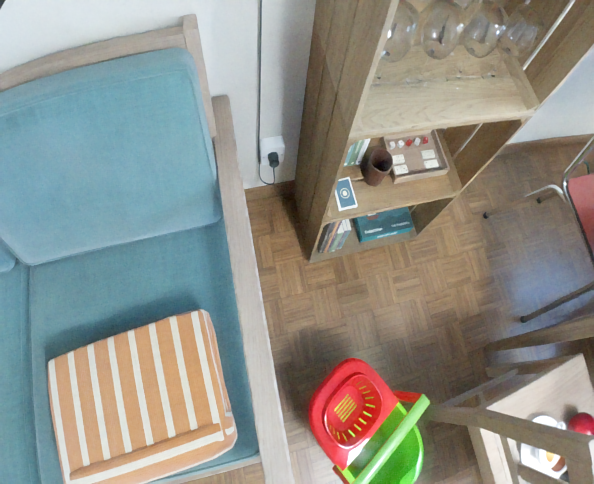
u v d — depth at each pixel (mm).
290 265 1308
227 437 679
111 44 582
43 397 725
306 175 1086
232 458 750
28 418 718
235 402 779
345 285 1310
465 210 1470
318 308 1272
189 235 882
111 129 600
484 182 1527
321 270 1316
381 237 1357
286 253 1320
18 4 480
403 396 928
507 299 1370
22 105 515
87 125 578
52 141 576
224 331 817
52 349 762
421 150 1072
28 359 764
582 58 562
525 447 755
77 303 793
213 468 744
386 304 1306
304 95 932
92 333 782
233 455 749
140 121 603
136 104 578
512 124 785
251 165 1175
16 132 534
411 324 1294
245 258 716
